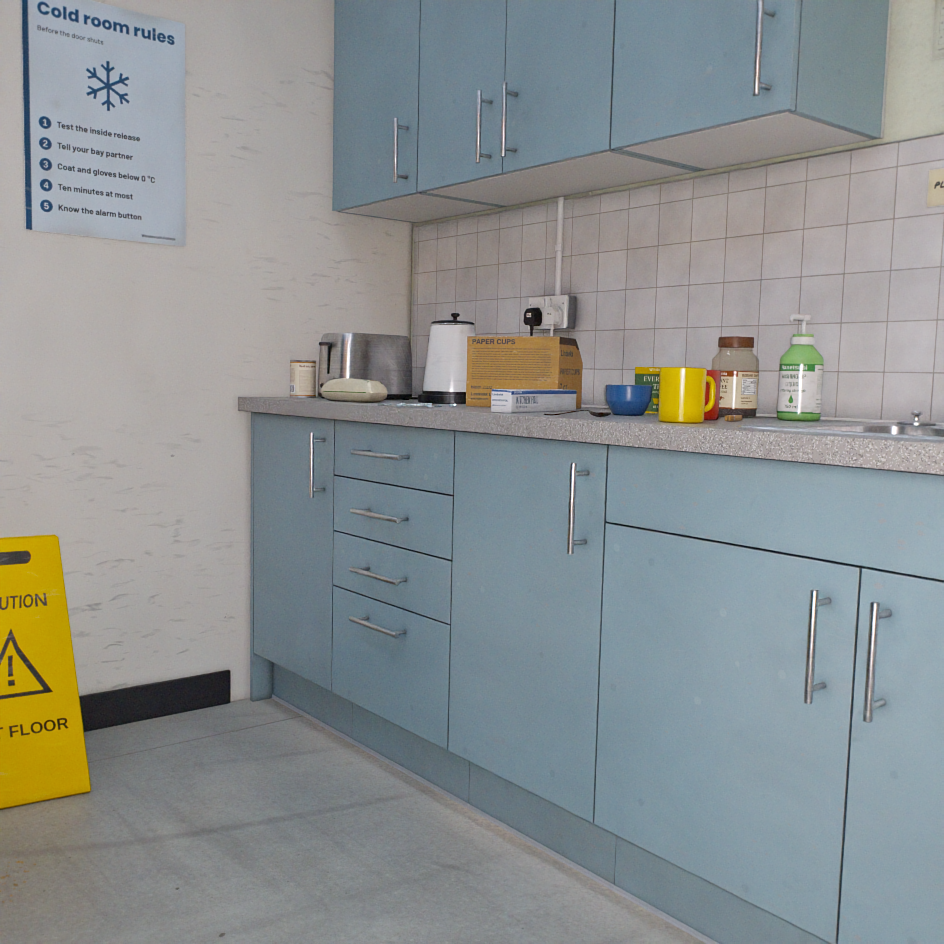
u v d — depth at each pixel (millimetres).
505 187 2555
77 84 2533
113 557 2706
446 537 2183
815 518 1472
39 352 2538
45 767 2261
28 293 2509
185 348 2779
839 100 1860
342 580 2535
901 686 1379
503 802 2170
